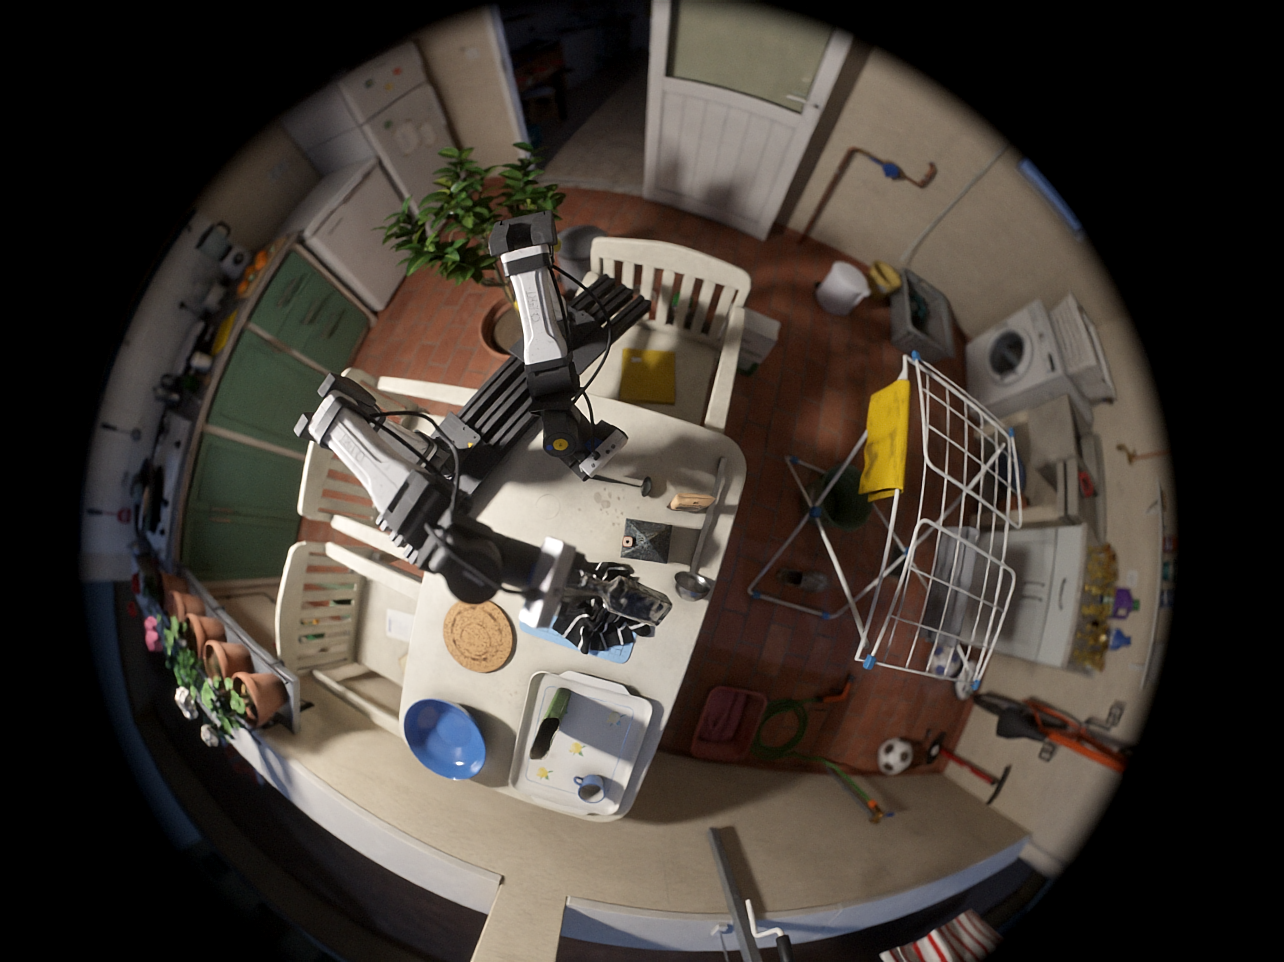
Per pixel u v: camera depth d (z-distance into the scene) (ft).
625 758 2.635
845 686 4.995
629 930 1.747
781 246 5.358
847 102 1.759
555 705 2.295
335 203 2.589
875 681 5.065
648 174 4.652
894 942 4.629
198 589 2.160
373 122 1.918
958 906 4.626
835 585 5.124
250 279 2.178
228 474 3.124
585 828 2.778
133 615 1.194
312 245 2.869
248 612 3.395
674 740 5.033
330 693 3.091
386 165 2.951
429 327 5.267
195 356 1.897
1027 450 4.286
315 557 2.883
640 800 3.482
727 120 2.893
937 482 5.202
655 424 2.743
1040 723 2.094
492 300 5.283
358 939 4.056
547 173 5.437
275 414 3.780
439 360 5.240
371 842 1.763
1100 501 2.412
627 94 5.667
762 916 1.788
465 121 3.384
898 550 5.150
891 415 2.330
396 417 5.203
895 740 4.699
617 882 2.133
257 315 2.599
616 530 2.714
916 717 5.032
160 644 1.309
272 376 3.426
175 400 2.139
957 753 4.647
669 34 1.356
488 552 1.057
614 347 3.806
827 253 5.358
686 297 3.190
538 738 2.376
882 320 5.320
